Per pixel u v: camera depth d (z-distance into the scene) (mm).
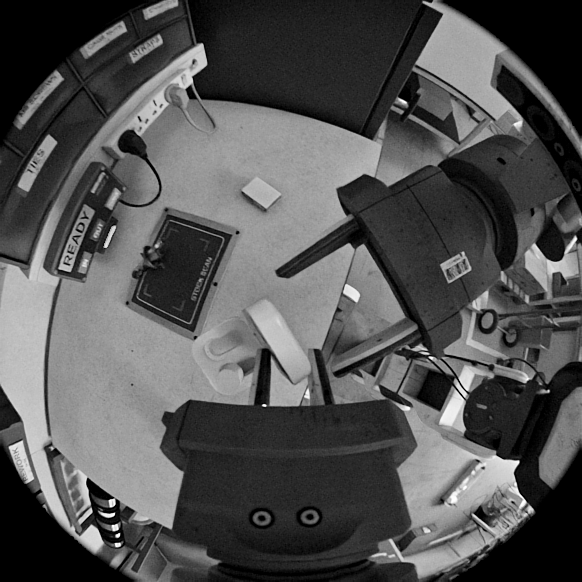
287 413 84
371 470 60
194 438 68
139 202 331
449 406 344
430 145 1483
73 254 189
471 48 376
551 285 1164
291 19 155
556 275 1119
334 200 356
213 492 51
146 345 307
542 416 128
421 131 1500
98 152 180
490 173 75
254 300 328
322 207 352
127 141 194
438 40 468
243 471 61
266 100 371
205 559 551
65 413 265
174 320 313
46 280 169
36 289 242
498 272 91
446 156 1488
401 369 555
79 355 289
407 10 80
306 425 79
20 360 196
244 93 358
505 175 66
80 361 288
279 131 366
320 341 329
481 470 1135
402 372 545
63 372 279
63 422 260
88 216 195
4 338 151
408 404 534
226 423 77
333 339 1038
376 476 57
